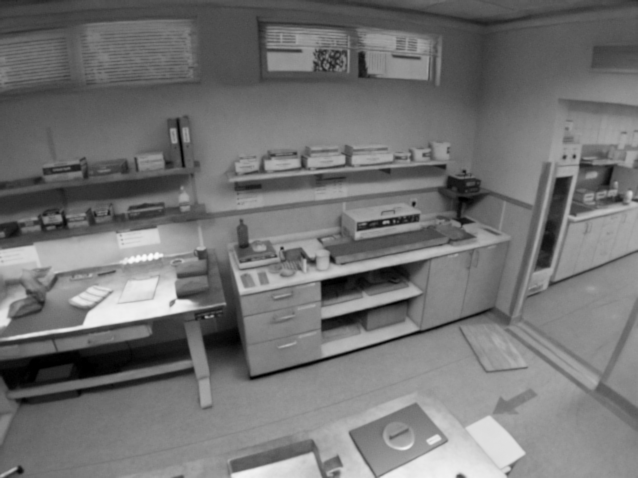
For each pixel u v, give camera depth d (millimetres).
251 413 2258
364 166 2617
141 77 2074
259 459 1050
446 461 1068
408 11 2527
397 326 2980
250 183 2582
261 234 2762
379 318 2912
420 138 2983
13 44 1708
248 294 2187
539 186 2606
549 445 1900
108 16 1856
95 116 2037
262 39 2259
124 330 1822
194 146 2340
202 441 2033
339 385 2502
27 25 1697
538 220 2694
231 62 2229
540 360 2637
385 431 1174
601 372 2429
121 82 2041
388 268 3228
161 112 2182
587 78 2062
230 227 2647
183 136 2028
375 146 2605
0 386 1943
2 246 2056
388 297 2760
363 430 1187
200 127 2309
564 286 3721
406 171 3052
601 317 3116
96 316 1816
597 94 2020
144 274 2291
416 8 2466
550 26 2229
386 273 3126
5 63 1730
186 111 2238
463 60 2859
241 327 2526
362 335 2875
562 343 2810
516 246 2917
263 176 2336
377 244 2616
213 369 2648
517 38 2528
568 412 2118
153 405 2281
